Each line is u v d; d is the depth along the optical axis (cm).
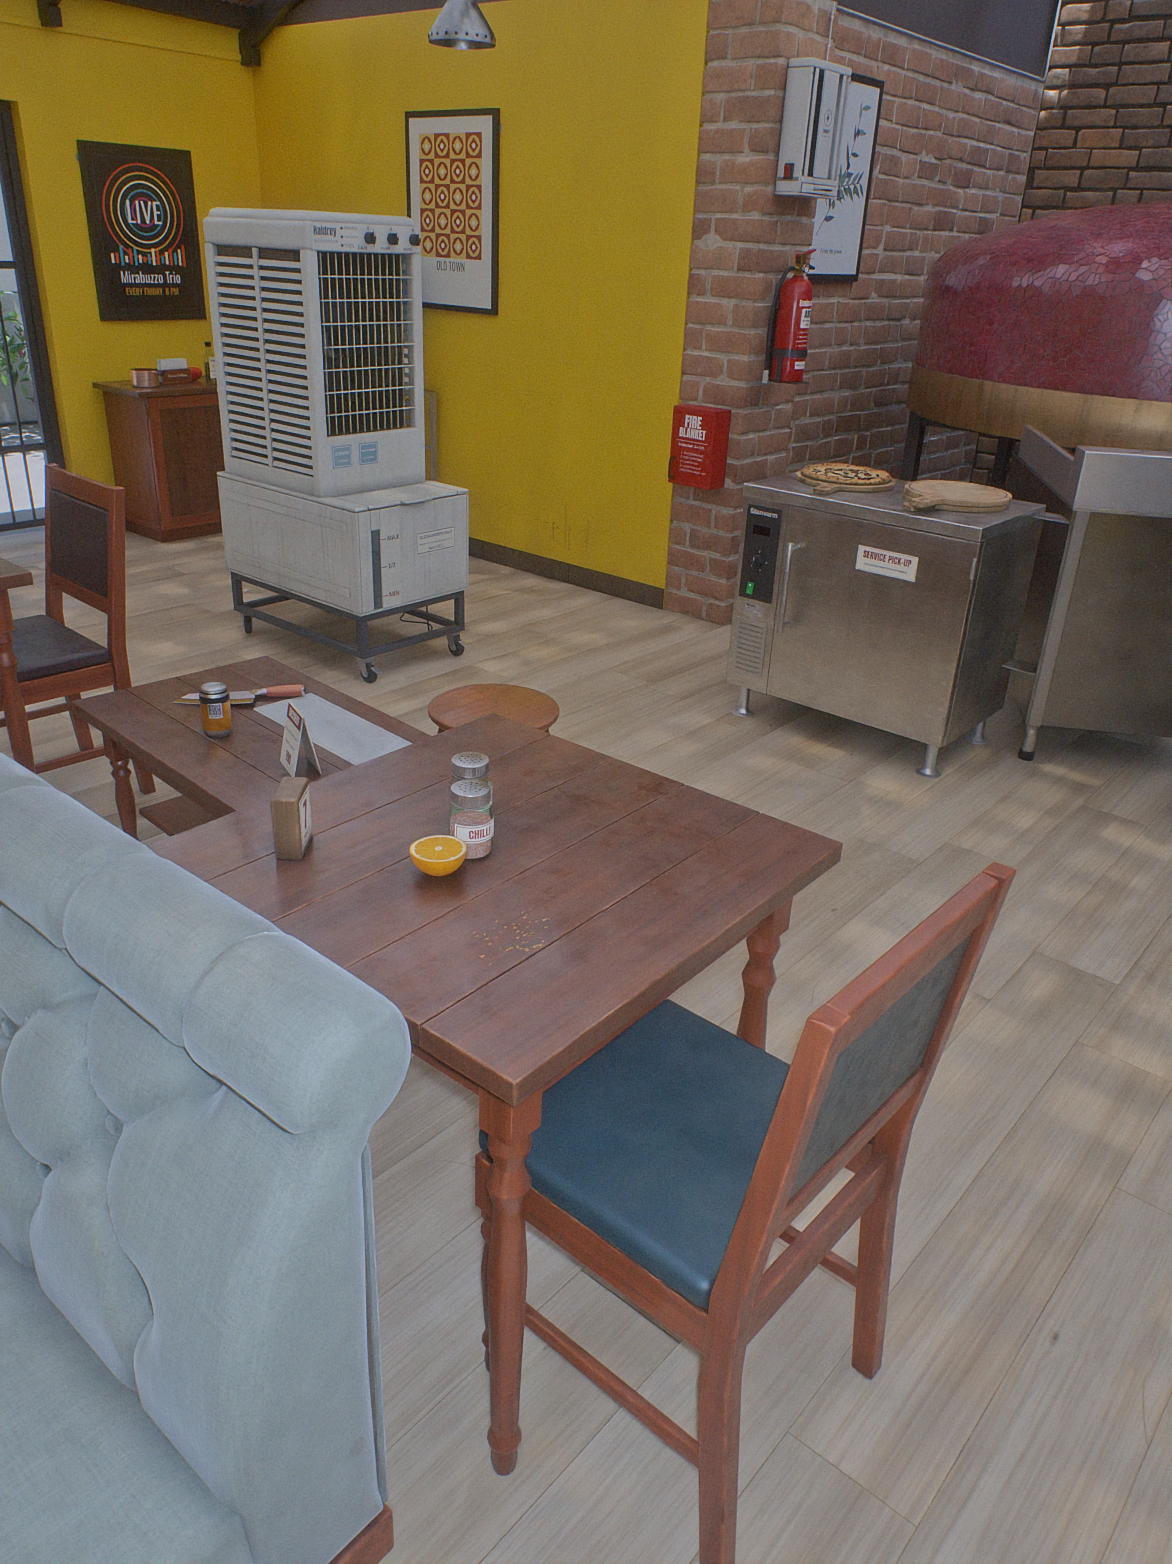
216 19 557.4
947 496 348.6
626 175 464.4
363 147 553.8
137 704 276.0
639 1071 160.6
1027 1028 248.9
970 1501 153.6
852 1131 131.9
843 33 452.5
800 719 406.7
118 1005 118.5
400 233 392.4
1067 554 352.5
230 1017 102.3
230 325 409.2
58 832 126.3
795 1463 157.4
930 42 509.9
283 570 425.8
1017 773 372.3
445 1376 167.0
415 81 520.5
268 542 427.3
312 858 153.0
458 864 148.3
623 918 142.9
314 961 106.8
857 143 479.5
